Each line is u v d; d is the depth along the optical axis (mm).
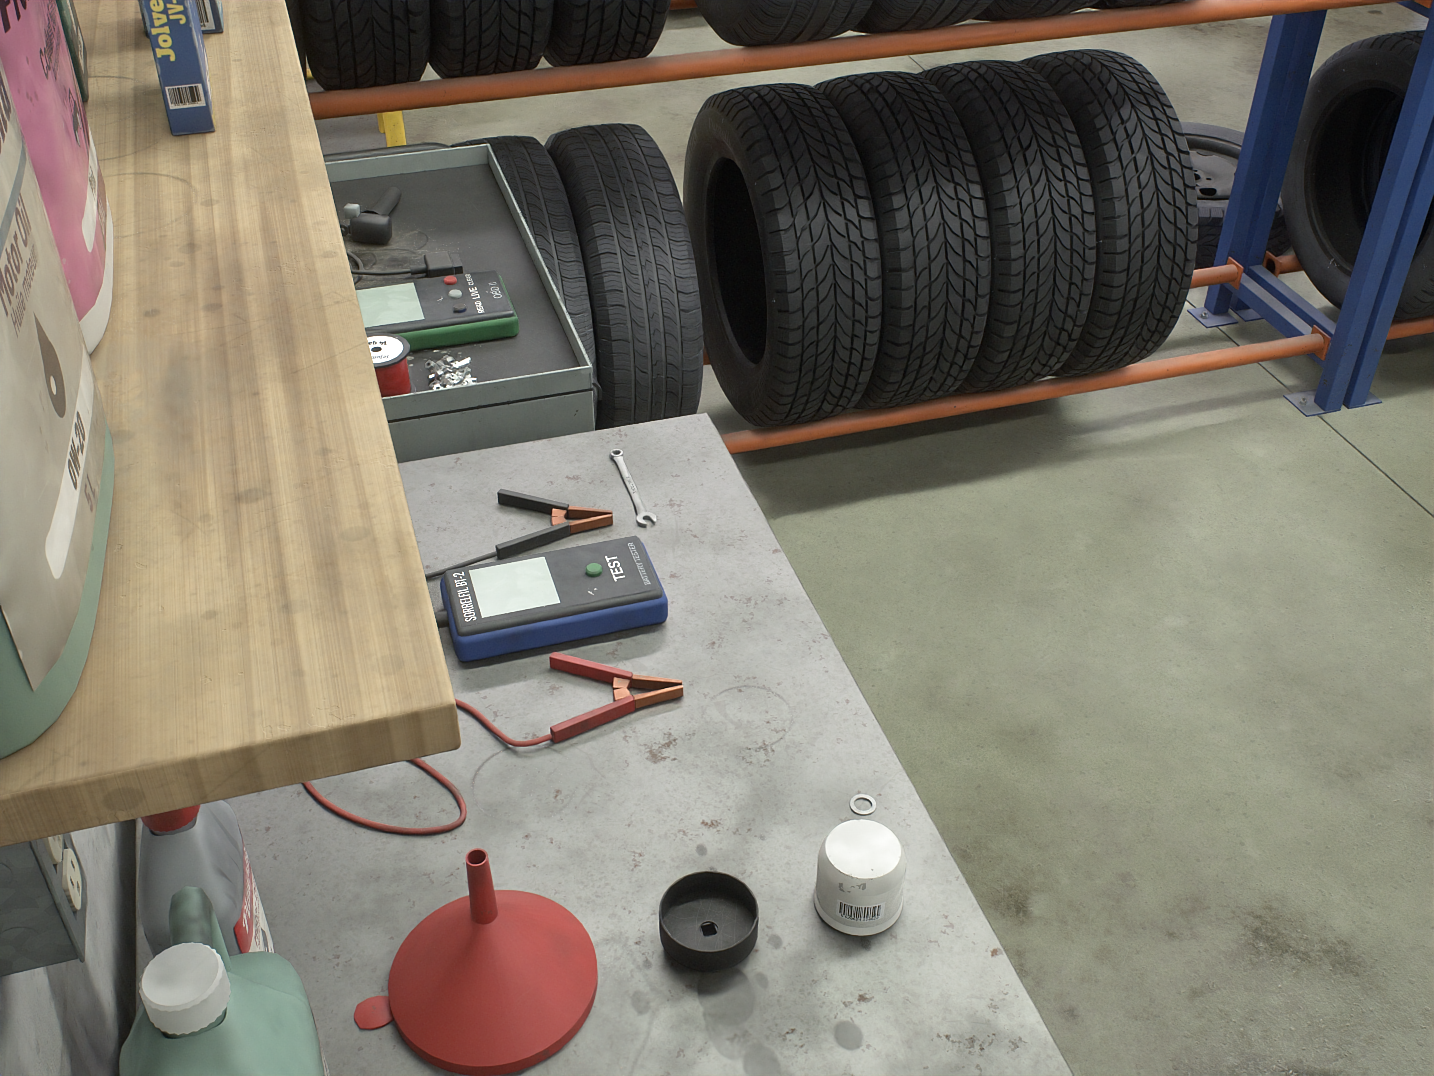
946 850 1177
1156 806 2400
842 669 1341
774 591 1427
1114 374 3149
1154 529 2981
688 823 1197
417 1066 1023
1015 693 2605
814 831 1191
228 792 461
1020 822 2371
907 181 2660
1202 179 3974
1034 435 3244
